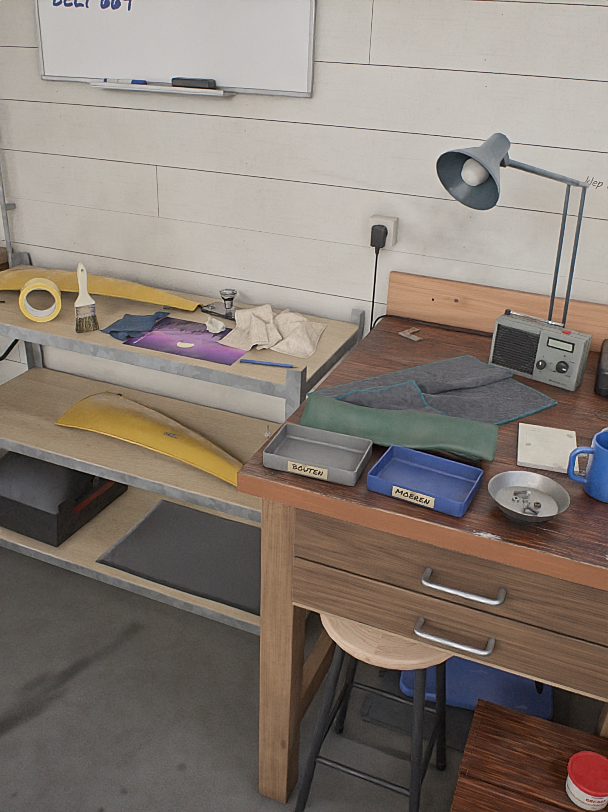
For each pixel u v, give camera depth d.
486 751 1.479
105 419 2.128
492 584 1.172
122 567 2.207
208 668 2.032
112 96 2.027
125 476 1.976
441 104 1.711
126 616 2.196
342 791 1.716
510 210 1.751
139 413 2.148
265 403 2.259
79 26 1.965
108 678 1.986
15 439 2.103
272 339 1.834
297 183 1.928
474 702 1.914
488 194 1.341
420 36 1.667
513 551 1.113
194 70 1.895
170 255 2.170
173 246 2.153
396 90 1.737
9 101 2.161
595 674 1.168
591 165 1.643
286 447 1.333
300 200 1.944
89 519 2.392
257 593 2.131
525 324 1.616
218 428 2.204
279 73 1.815
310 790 1.715
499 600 1.141
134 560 2.238
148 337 1.869
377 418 1.355
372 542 1.229
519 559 1.115
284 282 2.063
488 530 1.139
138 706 1.909
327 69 1.777
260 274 2.081
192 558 2.258
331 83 1.788
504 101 1.657
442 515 1.170
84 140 2.119
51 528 2.240
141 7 1.877
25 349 2.483
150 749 1.796
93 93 2.045
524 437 1.384
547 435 1.394
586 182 1.562
